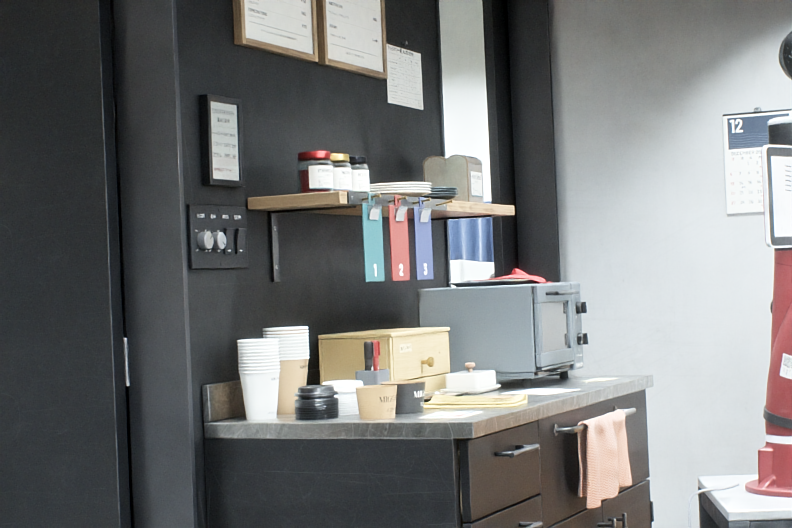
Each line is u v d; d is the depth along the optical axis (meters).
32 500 2.971
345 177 3.205
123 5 2.930
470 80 6.662
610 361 4.818
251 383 2.929
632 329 4.789
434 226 3.984
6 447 2.996
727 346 4.669
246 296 3.099
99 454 2.907
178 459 2.886
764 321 4.623
